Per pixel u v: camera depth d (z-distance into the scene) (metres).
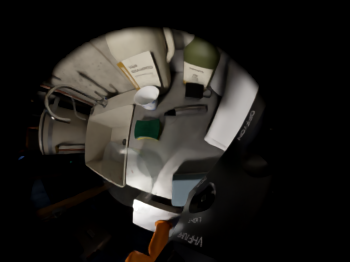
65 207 0.357
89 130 0.512
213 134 0.120
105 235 1.067
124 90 0.349
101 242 0.821
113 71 0.185
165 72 0.116
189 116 0.181
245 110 0.052
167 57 0.077
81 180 1.730
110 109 0.354
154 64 0.085
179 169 0.208
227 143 0.109
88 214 1.508
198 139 0.179
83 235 0.763
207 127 0.164
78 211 1.412
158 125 0.194
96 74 0.177
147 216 0.363
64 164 1.277
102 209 2.196
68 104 0.363
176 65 0.132
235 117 0.075
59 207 0.308
